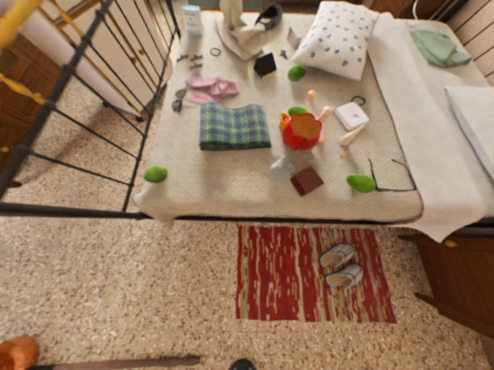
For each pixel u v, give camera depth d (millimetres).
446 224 635
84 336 851
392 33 899
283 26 933
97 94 522
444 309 769
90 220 1056
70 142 1256
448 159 628
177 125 690
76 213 456
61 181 1145
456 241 732
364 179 538
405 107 717
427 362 835
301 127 657
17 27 332
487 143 602
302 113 629
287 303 910
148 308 897
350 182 561
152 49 1122
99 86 1066
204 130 584
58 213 412
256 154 647
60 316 879
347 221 787
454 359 841
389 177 611
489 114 612
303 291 932
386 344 858
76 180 1149
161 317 884
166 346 842
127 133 1293
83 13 743
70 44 756
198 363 800
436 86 794
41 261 969
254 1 1696
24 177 1151
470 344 863
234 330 869
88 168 1183
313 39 728
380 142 667
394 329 881
